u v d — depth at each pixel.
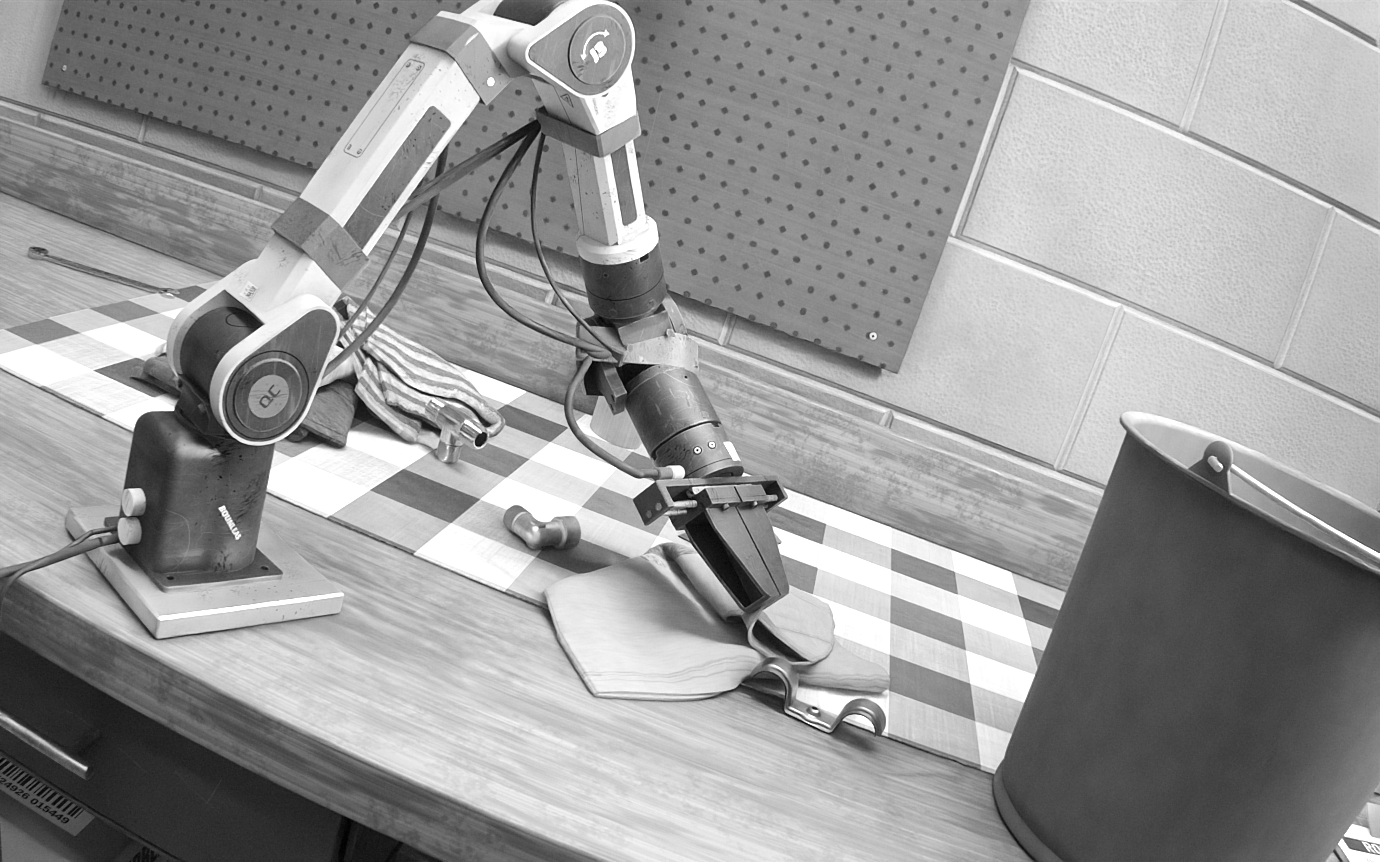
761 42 1.252
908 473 1.313
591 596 0.858
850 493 1.329
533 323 0.838
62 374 0.925
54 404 0.867
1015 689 0.984
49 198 1.418
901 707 0.879
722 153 1.285
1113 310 1.277
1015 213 1.273
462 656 0.742
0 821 0.969
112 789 0.702
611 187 0.798
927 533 1.324
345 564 0.804
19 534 0.666
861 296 1.295
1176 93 1.213
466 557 0.880
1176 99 1.214
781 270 1.303
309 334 0.656
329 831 0.675
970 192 1.281
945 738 0.851
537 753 0.665
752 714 0.799
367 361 1.085
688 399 0.862
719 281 1.317
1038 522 1.301
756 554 0.839
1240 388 1.270
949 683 0.952
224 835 0.692
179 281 1.316
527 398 1.331
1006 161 1.262
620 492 1.136
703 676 0.804
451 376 1.160
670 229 1.313
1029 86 1.239
